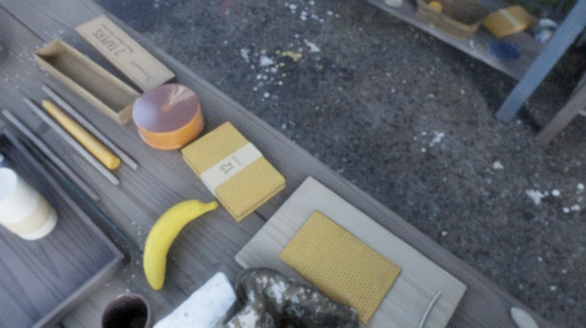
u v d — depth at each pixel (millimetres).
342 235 623
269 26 2107
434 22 1852
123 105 758
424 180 1640
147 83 775
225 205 648
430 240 642
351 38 2085
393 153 1701
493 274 1440
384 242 622
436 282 592
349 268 596
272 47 2022
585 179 1677
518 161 1711
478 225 1542
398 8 1916
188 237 627
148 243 581
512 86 1949
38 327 522
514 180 1659
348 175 1637
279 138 737
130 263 601
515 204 1598
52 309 557
